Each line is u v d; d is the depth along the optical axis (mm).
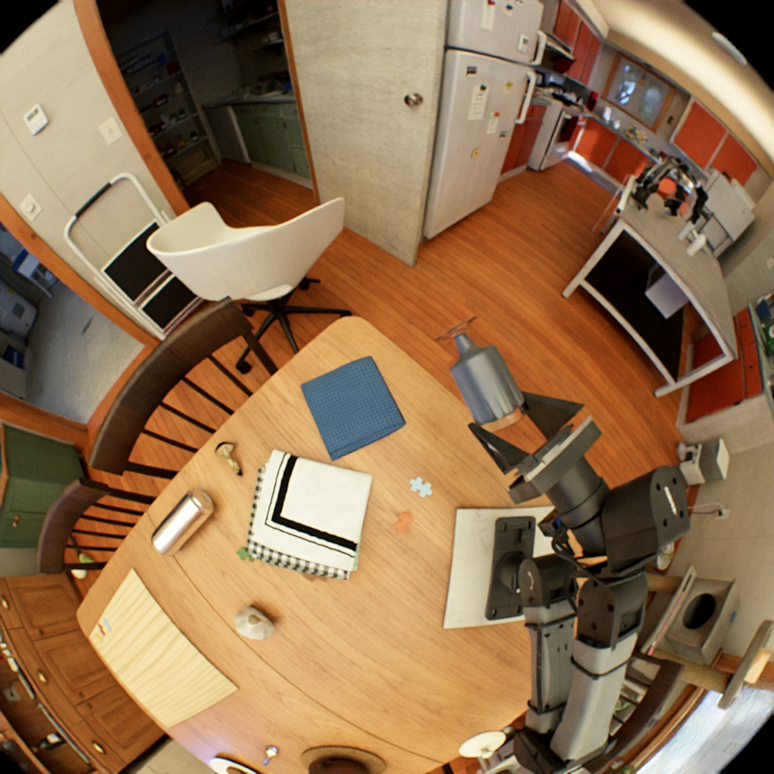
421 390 484
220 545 409
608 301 1163
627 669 530
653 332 1106
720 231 722
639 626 114
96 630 306
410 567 398
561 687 155
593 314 1400
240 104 1251
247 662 337
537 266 1508
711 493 785
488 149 1024
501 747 583
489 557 388
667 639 370
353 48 449
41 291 1778
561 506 214
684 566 699
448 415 469
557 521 257
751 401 490
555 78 1333
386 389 481
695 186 399
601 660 111
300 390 489
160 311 1117
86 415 1286
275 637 358
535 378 1278
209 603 376
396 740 270
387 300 1424
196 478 445
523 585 286
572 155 2301
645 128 1112
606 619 133
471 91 601
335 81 646
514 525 392
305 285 1411
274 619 370
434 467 445
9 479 481
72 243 551
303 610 377
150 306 1057
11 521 497
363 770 205
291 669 337
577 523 197
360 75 574
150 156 586
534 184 1866
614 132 1461
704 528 706
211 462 454
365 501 417
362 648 353
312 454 456
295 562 392
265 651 348
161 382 416
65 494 303
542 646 206
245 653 344
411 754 249
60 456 945
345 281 1471
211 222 870
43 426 839
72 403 1320
